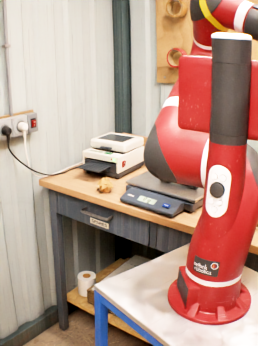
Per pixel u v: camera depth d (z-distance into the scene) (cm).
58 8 174.9
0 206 173.0
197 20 98.6
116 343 197.4
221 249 79.1
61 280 197.3
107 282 99.7
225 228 78.0
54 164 193.0
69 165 203.6
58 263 193.6
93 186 168.5
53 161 192.0
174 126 92.4
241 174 75.5
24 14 161.6
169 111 96.6
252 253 120.3
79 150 204.5
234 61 68.0
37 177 188.6
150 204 142.5
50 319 211.0
